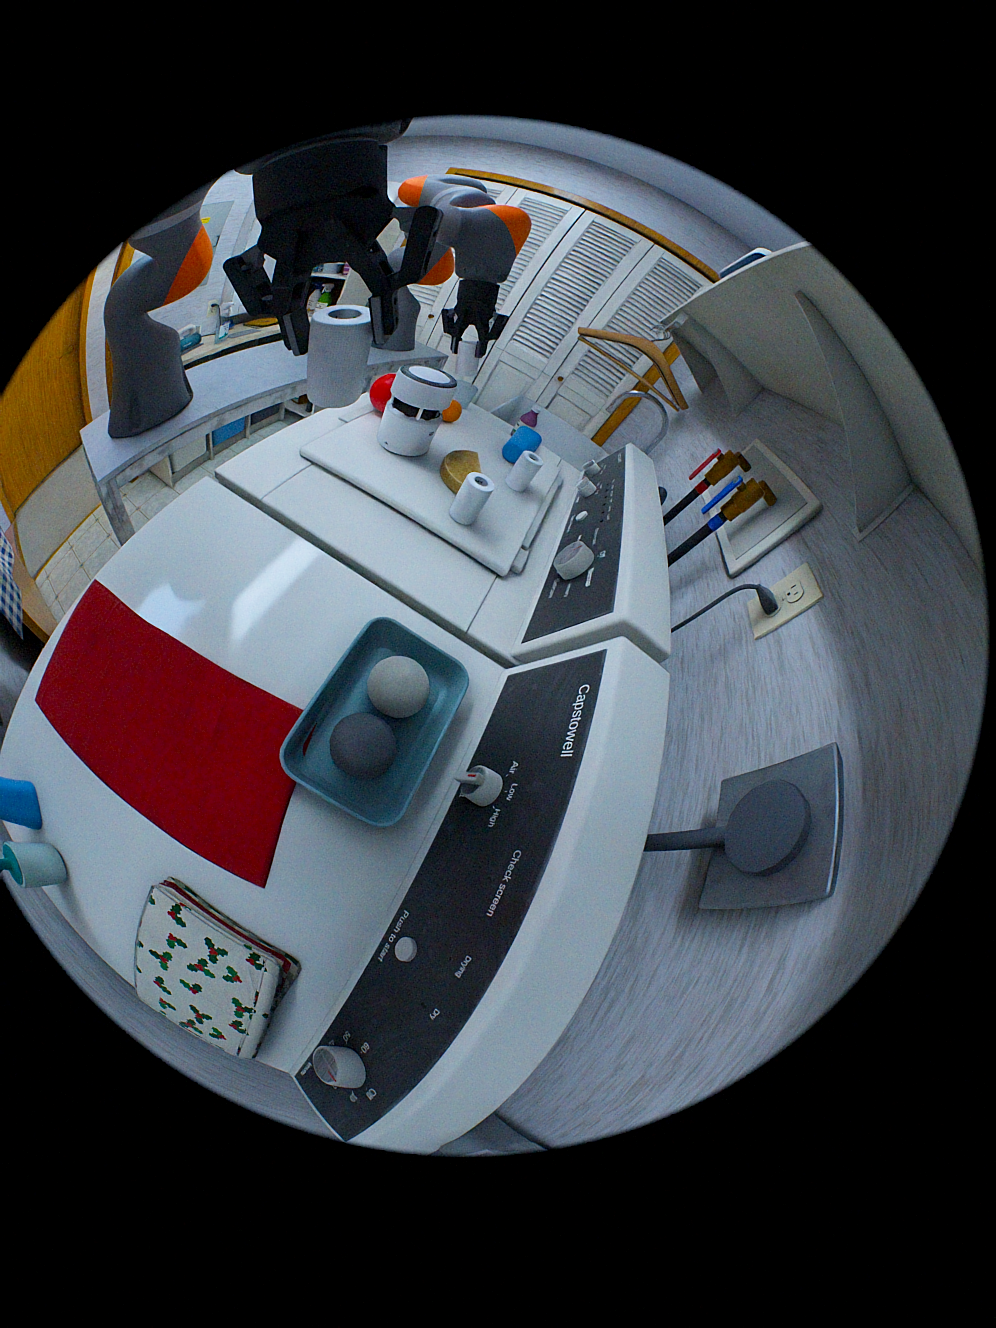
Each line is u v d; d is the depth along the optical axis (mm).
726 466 434
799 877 92
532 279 931
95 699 204
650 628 338
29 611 343
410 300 715
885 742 89
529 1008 121
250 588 352
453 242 264
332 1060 80
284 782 281
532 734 313
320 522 433
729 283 128
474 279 344
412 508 485
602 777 230
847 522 189
